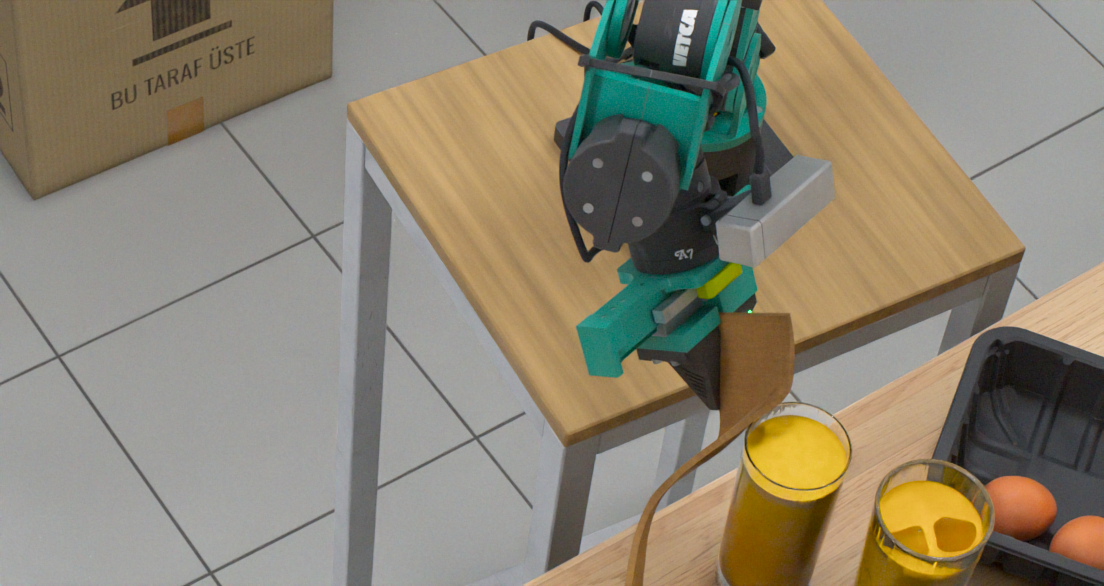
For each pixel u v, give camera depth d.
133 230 2.968
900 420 1.688
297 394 2.816
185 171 3.021
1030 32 3.122
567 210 1.470
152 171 3.023
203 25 2.923
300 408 2.804
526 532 2.694
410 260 2.927
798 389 2.795
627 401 1.709
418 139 1.859
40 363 2.855
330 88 3.095
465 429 2.779
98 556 2.695
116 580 2.676
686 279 1.482
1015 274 1.800
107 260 2.942
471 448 2.763
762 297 1.759
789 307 1.753
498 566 2.669
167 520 2.720
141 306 2.899
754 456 1.510
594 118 1.442
